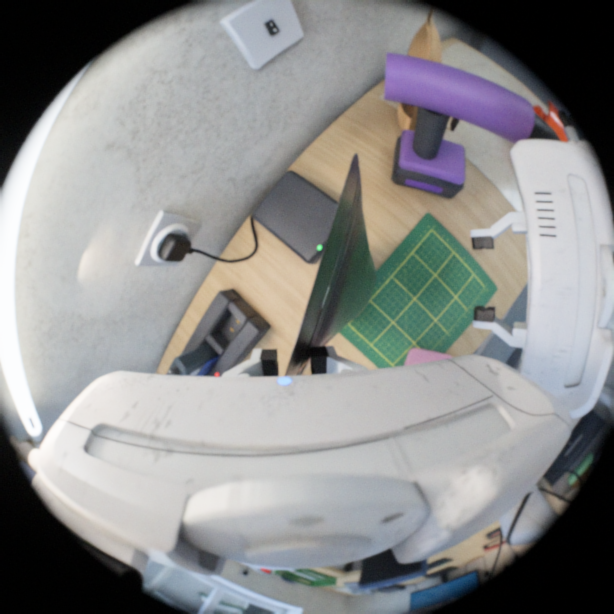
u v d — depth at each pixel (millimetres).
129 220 193
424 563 482
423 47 104
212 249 388
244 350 352
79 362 233
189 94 130
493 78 192
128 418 55
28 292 106
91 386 66
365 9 105
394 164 264
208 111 164
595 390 52
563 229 71
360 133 303
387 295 331
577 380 70
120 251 209
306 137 330
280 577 809
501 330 127
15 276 82
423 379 80
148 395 69
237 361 360
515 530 137
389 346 340
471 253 292
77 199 116
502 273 281
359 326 347
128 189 163
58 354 182
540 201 79
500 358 1058
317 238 311
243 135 232
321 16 106
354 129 304
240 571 765
